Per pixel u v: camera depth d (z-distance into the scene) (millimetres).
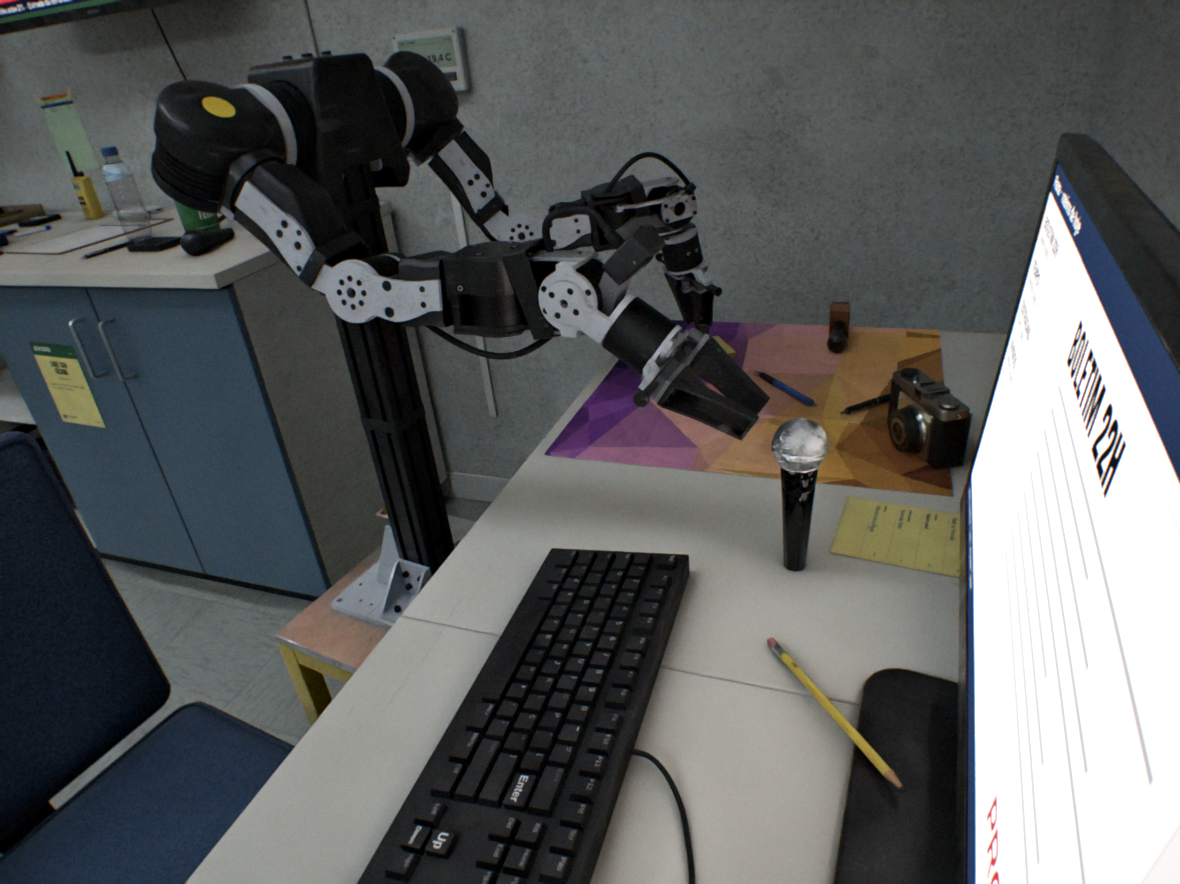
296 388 1641
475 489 2289
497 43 1636
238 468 1690
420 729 604
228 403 1597
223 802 901
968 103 1395
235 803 895
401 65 937
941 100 1408
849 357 1145
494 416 2121
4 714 866
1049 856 254
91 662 942
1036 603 341
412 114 927
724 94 1532
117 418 1757
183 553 1934
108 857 852
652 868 486
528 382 2041
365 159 868
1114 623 240
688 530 803
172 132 699
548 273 704
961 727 448
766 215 1620
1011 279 1514
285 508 1701
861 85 1441
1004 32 1324
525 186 1774
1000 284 1526
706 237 1687
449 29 1629
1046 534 349
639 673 604
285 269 1579
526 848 479
